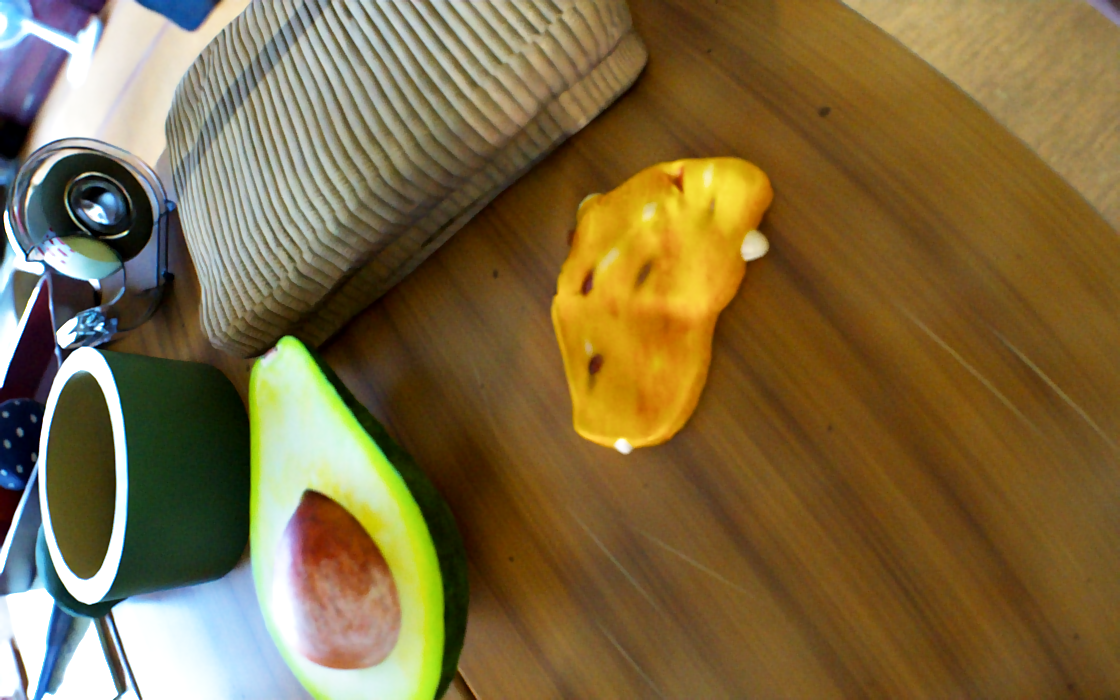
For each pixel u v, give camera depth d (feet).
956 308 0.346
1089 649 0.272
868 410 0.365
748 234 0.389
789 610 0.369
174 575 0.548
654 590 0.413
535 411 0.475
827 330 0.384
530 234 0.499
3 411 0.827
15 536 0.818
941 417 0.343
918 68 0.371
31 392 0.975
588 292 0.437
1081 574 0.284
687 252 0.400
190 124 0.597
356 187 0.432
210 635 0.638
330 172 0.436
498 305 0.504
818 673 0.352
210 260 0.516
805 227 0.399
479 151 0.436
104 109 6.654
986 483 0.323
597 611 0.429
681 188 0.413
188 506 0.535
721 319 0.419
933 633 0.323
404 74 0.424
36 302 0.852
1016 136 0.336
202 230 0.525
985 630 0.308
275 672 0.578
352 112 0.437
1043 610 0.292
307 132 0.458
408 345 0.542
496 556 0.474
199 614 0.652
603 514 0.439
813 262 0.394
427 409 0.523
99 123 6.649
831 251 0.389
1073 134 2.012
